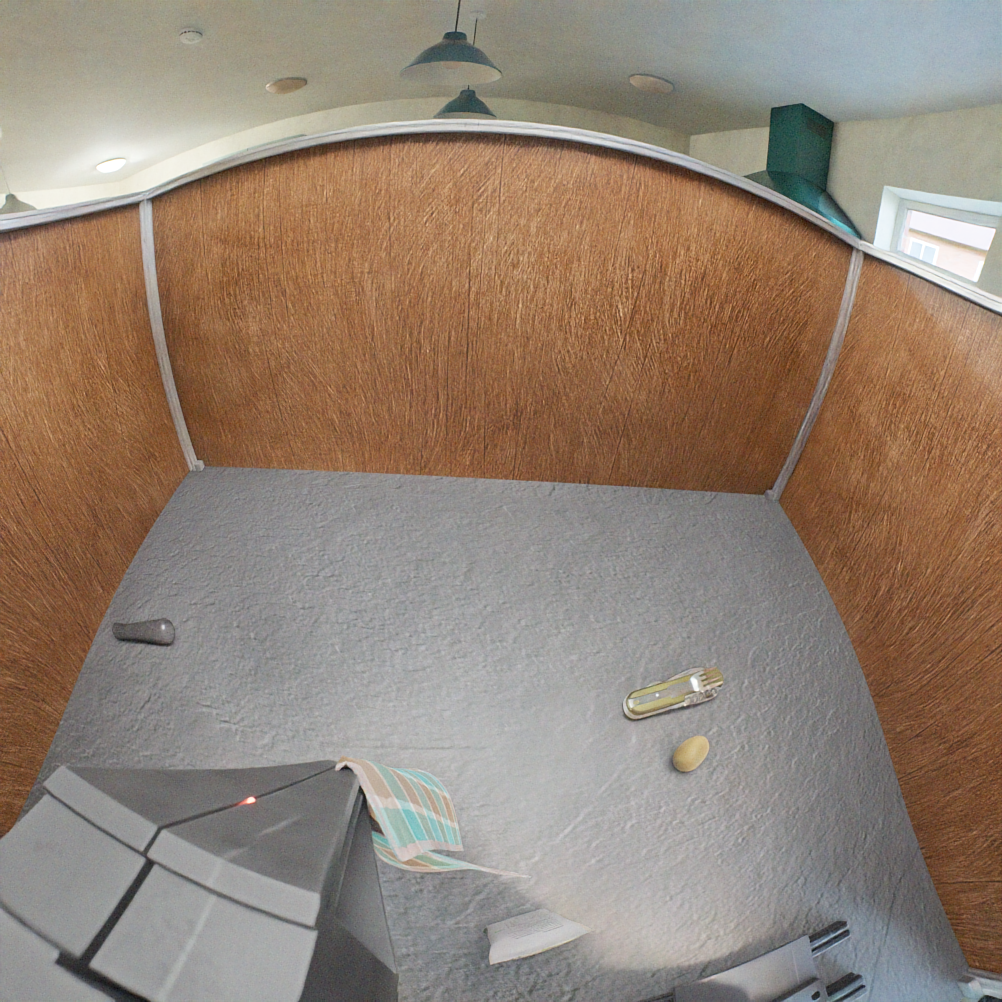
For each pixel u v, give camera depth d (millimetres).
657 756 442
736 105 1517
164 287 536
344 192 493
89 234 309
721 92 1399
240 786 57
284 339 646
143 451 609
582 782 418
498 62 1657
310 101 2118
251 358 661
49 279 264
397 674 518
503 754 445
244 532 677
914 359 413
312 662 512
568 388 726
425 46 1340
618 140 432
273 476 803
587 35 1105
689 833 348
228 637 512
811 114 1088
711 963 190
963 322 285
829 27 455
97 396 446
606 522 778
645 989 179
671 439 792
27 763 203
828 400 680
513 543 721
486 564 681
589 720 486
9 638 233
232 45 817
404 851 87
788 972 148
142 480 612
